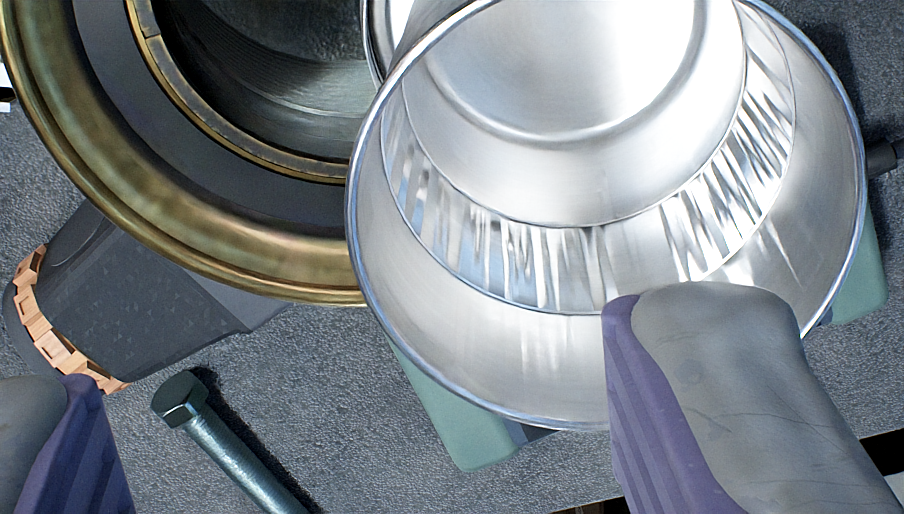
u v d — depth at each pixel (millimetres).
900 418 479
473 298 212
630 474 91
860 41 391
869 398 471
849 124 170
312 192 280
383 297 187
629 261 227
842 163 180
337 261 282
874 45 392
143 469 445
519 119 264
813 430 74
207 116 266
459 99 261
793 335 85
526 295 219
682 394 79
